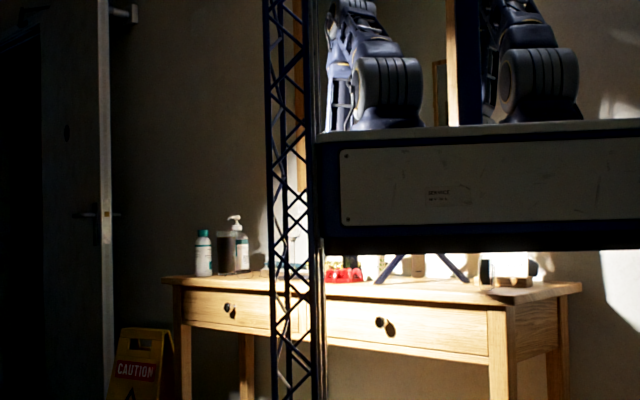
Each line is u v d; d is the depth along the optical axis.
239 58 2.395
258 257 2.320
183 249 2.623
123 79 2.935
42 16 3.313
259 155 2.319
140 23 2.843
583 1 1.549
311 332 0.850
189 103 2.600
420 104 1.188
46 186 3.262
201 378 2.539
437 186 0.825
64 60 3.019
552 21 1.600
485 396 1.717
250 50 2.354
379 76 1.174
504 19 1.261
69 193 2.964
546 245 0.812
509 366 1.320
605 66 1.514
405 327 1.488
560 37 1.586
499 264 1.493
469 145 0.821
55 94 3.135
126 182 2.914
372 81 1.164
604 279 1.513
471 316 1.375
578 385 1.553
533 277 1.551
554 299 1.506
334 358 2.075
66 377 3.006
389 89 1.170
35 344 4.716
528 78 1.133
